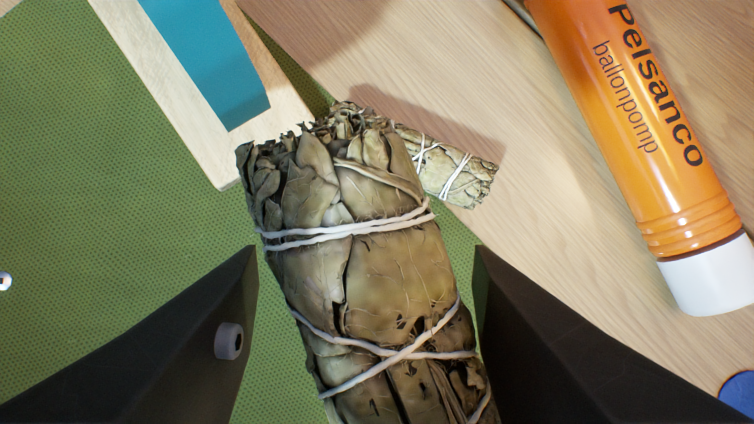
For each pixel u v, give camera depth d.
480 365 0.115
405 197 0.112
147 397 0.078
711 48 0.408
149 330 0.091
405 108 0.389
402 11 0.395
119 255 0.366
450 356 0.108
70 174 0.369
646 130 0.349
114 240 0.367
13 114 0.370
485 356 0.116
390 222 0.109
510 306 0.101
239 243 0.372
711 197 0.346
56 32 0.376
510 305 0.101
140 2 0.198
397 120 0.388
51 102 0.372
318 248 0.106
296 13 0.389
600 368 0.082
